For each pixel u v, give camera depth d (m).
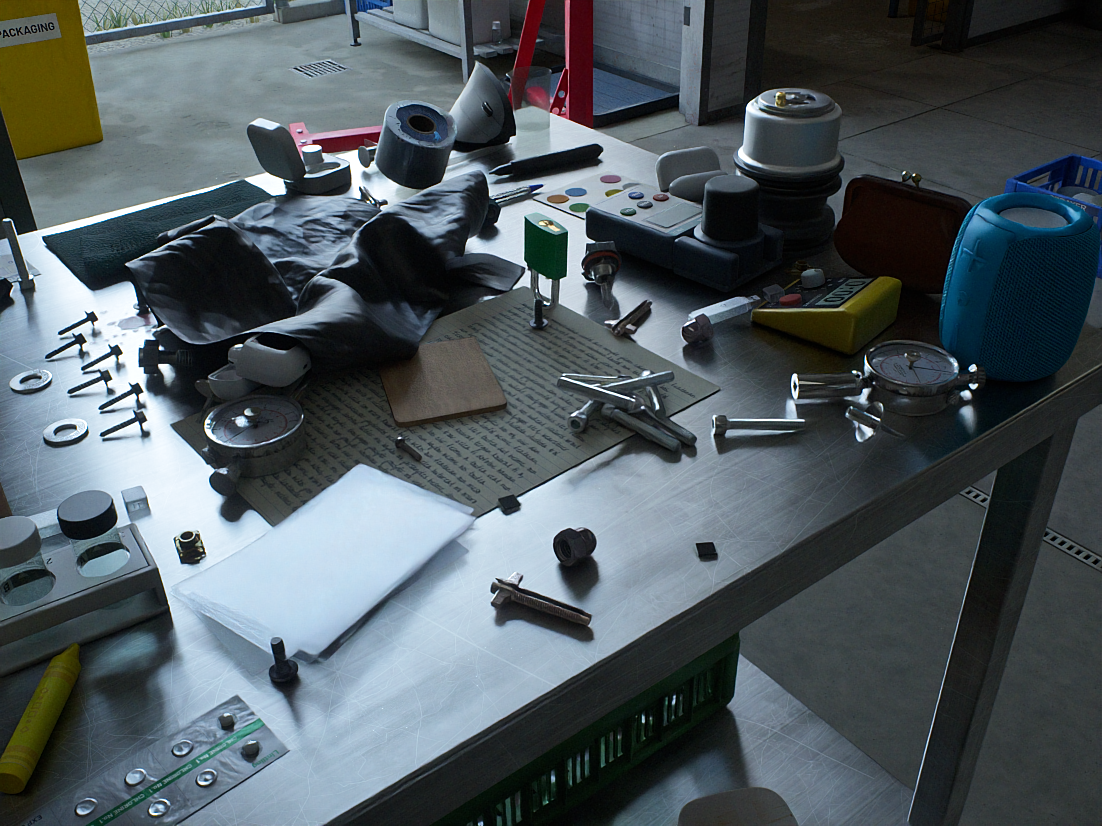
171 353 0.755
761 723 1.178
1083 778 1.407
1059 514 1.863
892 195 0.811
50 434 0.687
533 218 0.785
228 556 0.588
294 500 0.627
